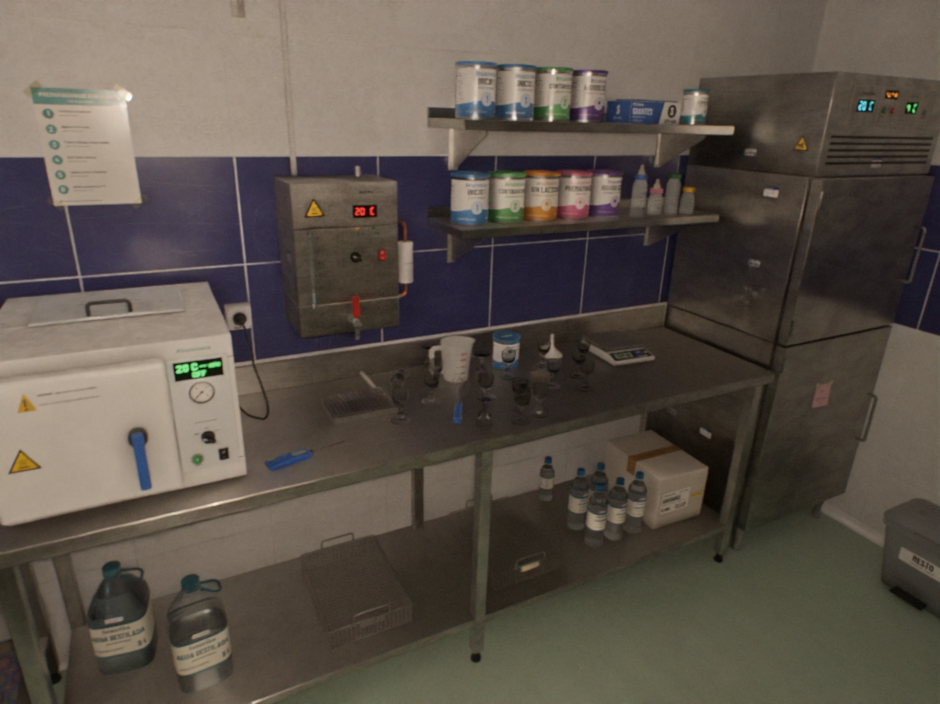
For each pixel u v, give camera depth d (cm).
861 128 215.9
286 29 176.4
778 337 234.8
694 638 227.1
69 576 192.5
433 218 215.1
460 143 207.6
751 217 237.6
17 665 184.6
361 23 187.0
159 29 164.6
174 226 181.7
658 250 273.5
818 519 298.0
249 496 151.0
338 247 182.8
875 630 233.1
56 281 172.6
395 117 201.0
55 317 147.4
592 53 226.4
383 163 204.2
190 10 166.3
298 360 208.8
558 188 214.0
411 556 235.5
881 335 261.2
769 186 228.9
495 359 229.7
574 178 214.7
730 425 260.6
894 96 217.6
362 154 200.0
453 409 198.2
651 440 277.0
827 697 205.2
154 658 188.7
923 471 262.3
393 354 224.8
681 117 233.1
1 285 167.1
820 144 209.6
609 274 265.0
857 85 207.1
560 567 231.9
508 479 277.2
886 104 217.2
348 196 179.2
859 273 238.9
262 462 165.3
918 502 254.5
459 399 198.3
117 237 175.9
